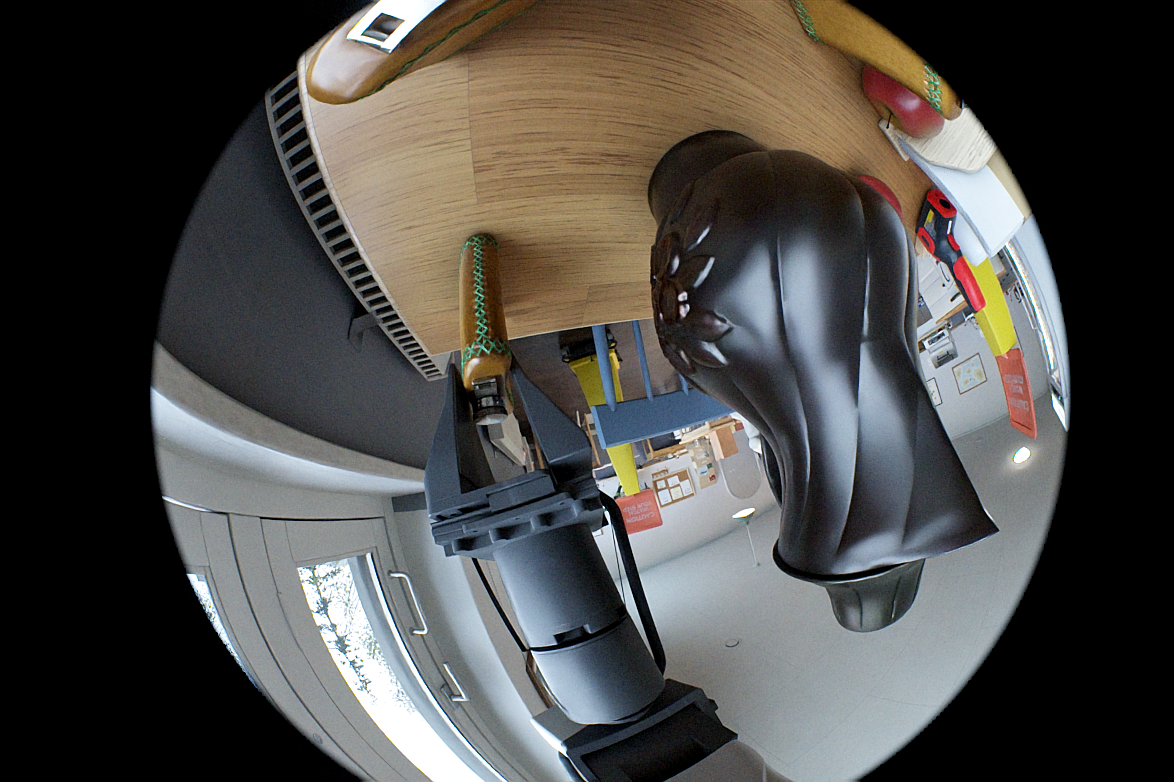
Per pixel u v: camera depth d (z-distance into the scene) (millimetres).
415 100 54
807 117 91
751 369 96
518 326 266
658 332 132
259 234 76
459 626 451
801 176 63
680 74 75
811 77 58
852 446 78
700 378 127
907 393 60
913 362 61
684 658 1659
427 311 198
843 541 72
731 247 79
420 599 451
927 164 57
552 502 109
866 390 71
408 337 396
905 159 86
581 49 57
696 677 1350
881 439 67
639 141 117
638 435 505
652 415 531
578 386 2708
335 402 236
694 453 5080
